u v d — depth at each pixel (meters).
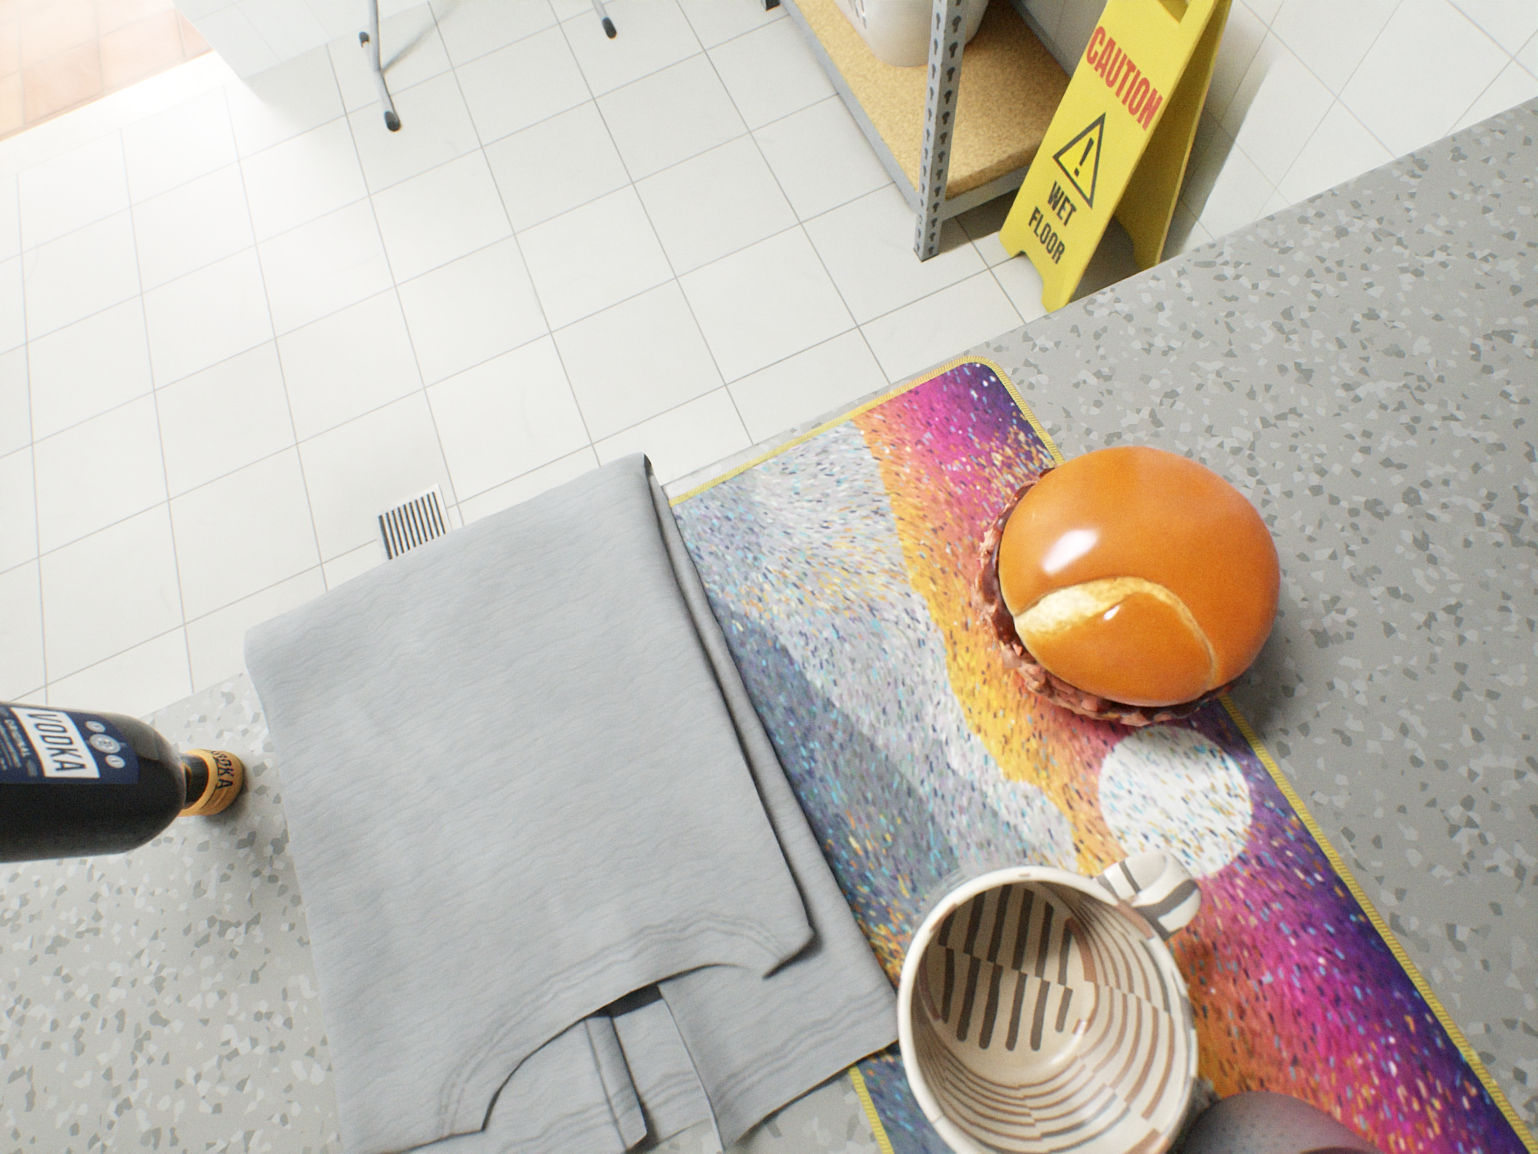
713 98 1.688
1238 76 1.071
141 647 1.415
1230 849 0.297
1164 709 0.279
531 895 0.316
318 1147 0.305
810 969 0.297
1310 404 0.355
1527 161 0.382
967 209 1.396
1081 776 0.312
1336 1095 0.269
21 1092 0.326
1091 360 0.376
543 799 0.329
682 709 0.325
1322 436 0.349
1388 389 0.353
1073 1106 0.247
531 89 1.767
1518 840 0.289
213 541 1.471
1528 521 0.326
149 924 0.342
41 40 2.056
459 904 0.319
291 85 1.873
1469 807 0.295
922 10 1.329
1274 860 0.294
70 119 1.934
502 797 0.331
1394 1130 0.264
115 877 0.351
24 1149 0.318
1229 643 0.258
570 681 0.344
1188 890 0.239
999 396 0.372
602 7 1.794
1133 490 0.271
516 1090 0.299
